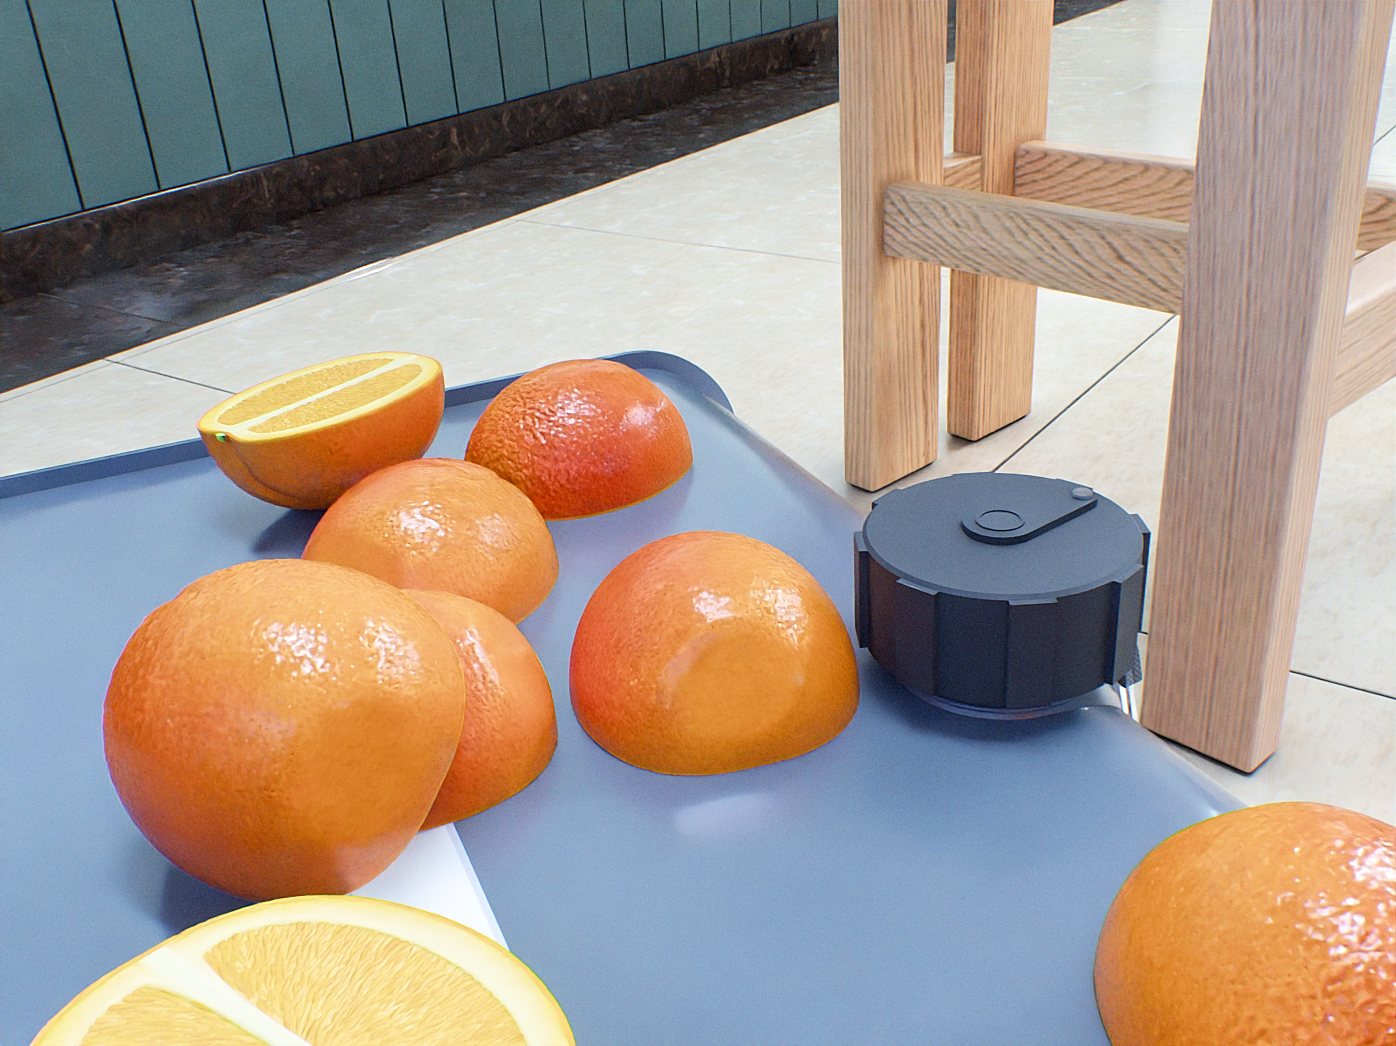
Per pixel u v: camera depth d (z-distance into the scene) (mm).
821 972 271
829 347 1345
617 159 2198
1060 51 2898
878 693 356
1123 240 824
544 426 458
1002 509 352
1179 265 802
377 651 287
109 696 297
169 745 278
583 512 459
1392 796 696
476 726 320
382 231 1868
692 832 311
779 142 2241
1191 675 718
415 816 292
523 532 406
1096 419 1147
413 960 232
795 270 1587
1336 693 778
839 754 334
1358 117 572
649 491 469
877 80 910
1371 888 228
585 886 297
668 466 475
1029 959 271
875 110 917
